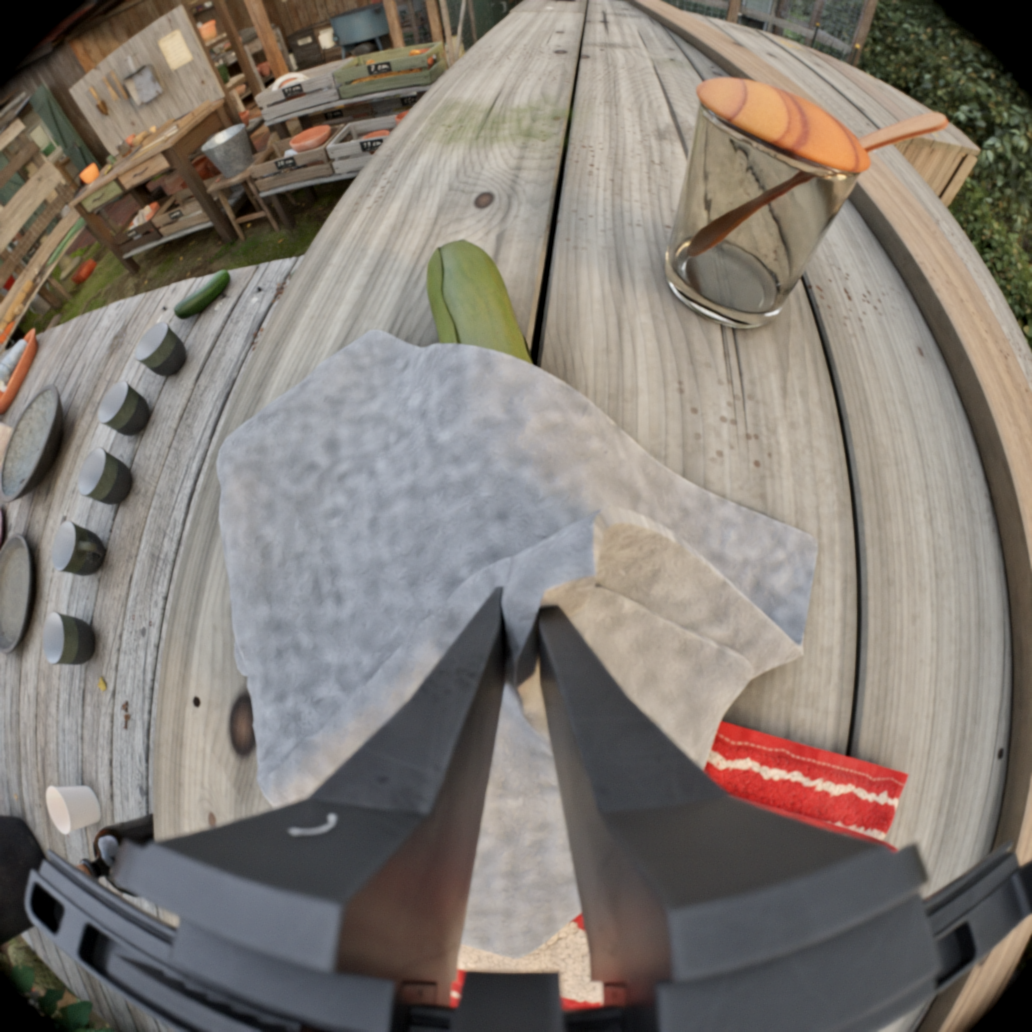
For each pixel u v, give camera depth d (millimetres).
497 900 110
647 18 468
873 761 132
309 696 134
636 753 52
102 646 536
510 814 116
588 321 196
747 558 157
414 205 234
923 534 157
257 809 142
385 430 167
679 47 383
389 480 155
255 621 143
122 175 1181
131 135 1214
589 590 85
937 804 118
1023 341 192
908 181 261
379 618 144
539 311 219
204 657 161
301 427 166
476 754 67
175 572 564
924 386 180
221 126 1363
